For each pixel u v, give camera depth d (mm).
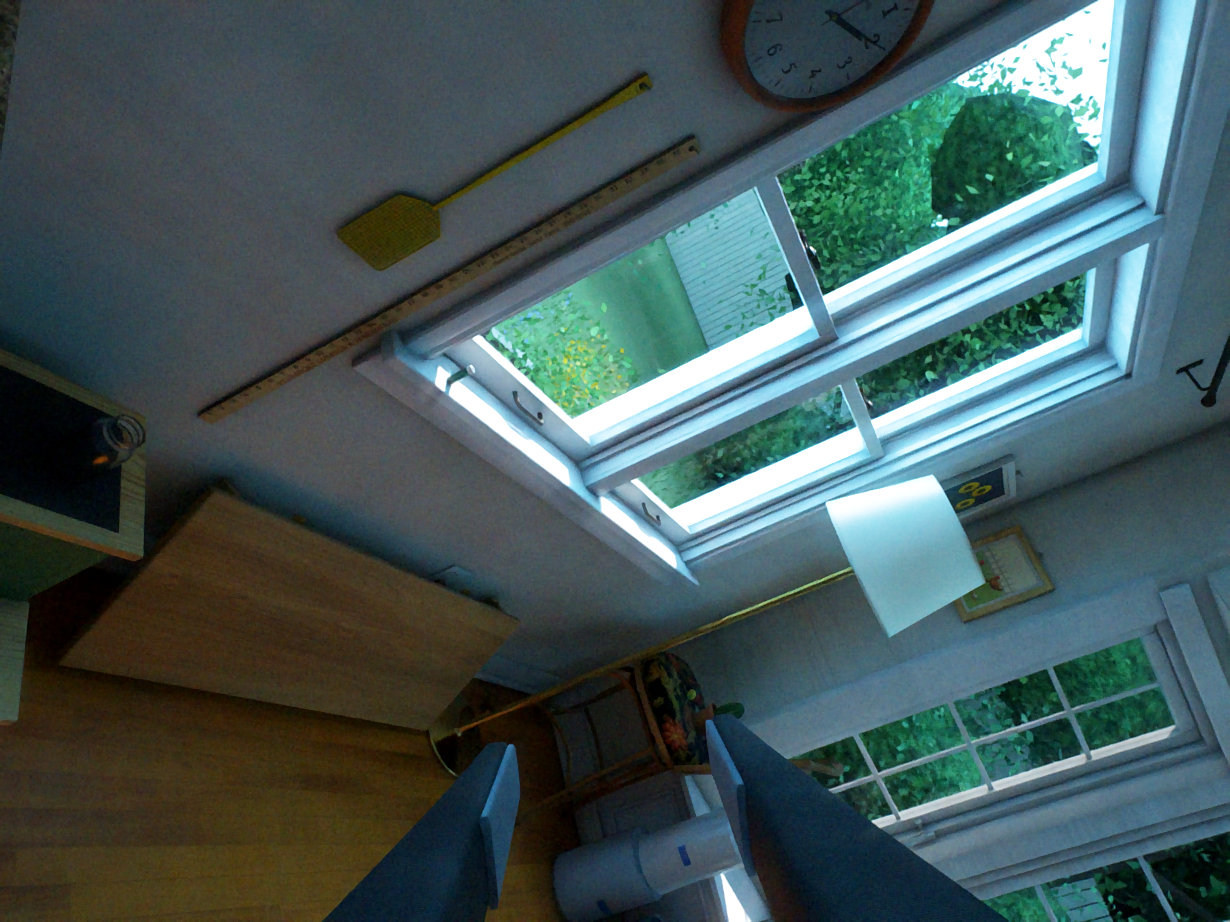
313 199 1135
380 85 1025
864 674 2835
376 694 2138
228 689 1795
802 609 2999
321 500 1747
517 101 1090
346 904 84
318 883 1865
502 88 1069
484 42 1013
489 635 2317
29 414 1140
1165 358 2192
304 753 1988
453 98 1064
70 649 1496
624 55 1074
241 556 1617
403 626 2053
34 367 1182
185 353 1310
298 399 1466
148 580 1514
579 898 2677
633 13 1031
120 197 1064
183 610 1601
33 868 1363
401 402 1544
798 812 94
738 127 1215
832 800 96
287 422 1510
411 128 1084
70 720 1517
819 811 93
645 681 2598
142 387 1348
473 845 100
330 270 1244
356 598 1889
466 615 2195
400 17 964
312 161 1088
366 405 1526
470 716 2673
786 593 2303
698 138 1213
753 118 1209
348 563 1811
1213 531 2586
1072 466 2667
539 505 2002
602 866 2678
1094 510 2738
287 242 1183
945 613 2803
